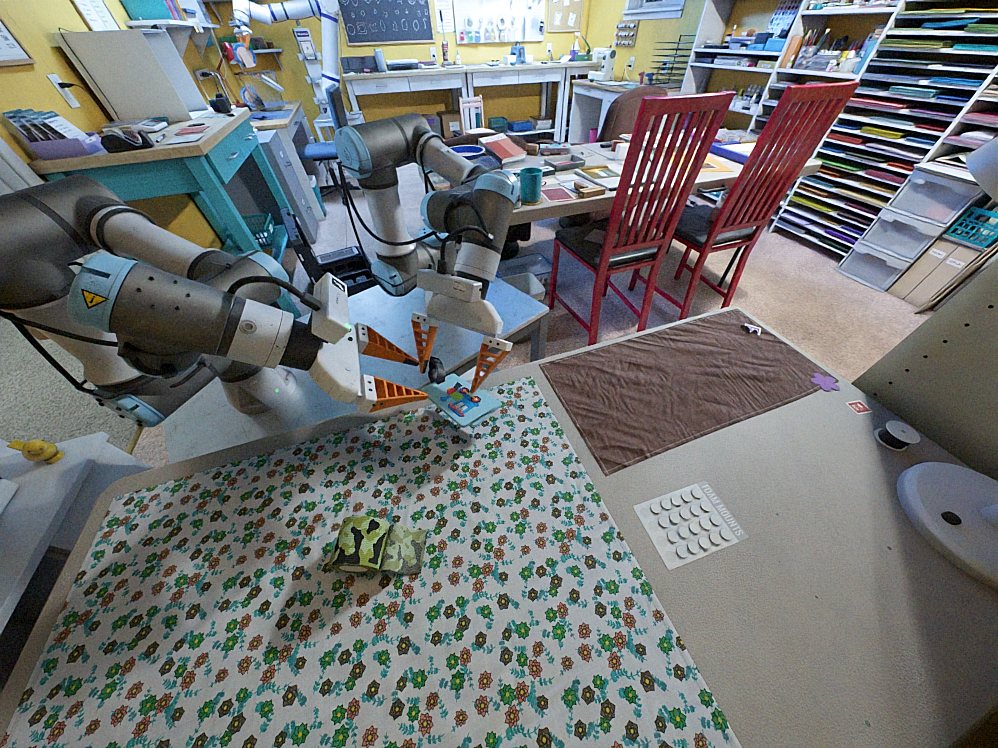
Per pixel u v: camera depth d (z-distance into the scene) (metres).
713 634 0.335
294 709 0.302
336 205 3.224
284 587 0.370
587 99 4.266
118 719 0.297
